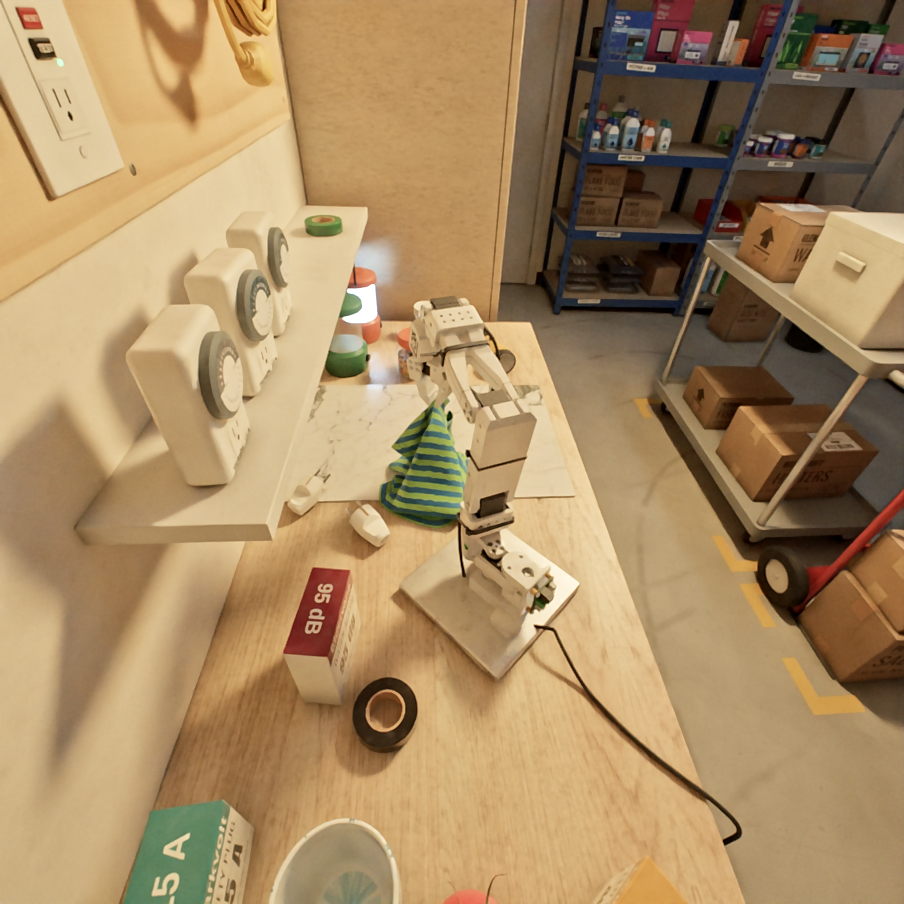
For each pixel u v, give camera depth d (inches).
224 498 13.74
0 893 10.43
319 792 16.74
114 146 13.23
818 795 46.71
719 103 114.91
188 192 19.16
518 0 31.50
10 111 10.07
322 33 31.89
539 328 120.36
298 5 30.92
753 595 63.73
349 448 30.52
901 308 48.09
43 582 11.73
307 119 34.93
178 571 18.10
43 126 10.79
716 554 68.75
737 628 59.98
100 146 12.66
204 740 17.81
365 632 21.34
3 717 10.61
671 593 63.50
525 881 15.19
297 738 18.00
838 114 117.98
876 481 82.22
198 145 18.57
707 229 114.81
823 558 68.99
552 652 21.00
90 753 13.31
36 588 11.52
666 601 62.54
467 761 17.66
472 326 19.38
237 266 15.47
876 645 50.42
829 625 56.24
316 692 18.21
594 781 17.34
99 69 12.96
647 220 115.88
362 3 31.06
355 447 30.62
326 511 26.61
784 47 95.47
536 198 126.34
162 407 11.96
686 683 54.47
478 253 42.22
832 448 64.80
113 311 14.46
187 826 13.04
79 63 11.95
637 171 119.65
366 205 39.02
